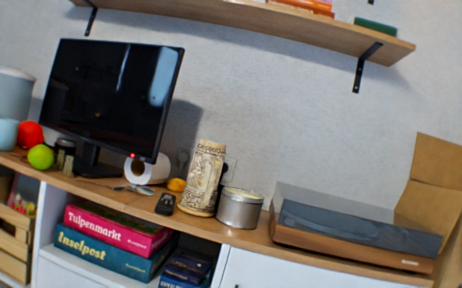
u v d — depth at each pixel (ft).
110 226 2.334
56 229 2.345
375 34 2.547
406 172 3.160
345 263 1.955
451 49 3.088
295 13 2.631
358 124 3.228
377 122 3.203
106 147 2.677
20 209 3.103
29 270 2.319
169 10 3.249
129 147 2.584
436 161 3.052
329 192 3.262
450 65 3.092
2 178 3.010
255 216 2.301
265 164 3.342
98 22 3.583
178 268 2.318
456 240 1.937
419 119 3.144
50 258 2.209
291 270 1.982
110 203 2.114
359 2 3.222
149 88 2.552
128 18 3.534
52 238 2.402
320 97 3.277
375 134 3.206
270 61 3.339
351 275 1.934
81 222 2.377
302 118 3.299
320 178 3.274
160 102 2.504
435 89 3.118
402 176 3.166
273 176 3.331
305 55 3.296
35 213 3.084
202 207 2.270
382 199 3.191
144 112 2.553
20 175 3.194
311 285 1.965
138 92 2.590
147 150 2.518
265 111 3.344
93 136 2.740
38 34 3.696
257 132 3.353
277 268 1.992
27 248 2.264
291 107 3.313
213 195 2.361
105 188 2.357
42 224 2.227
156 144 2.496
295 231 1.975
